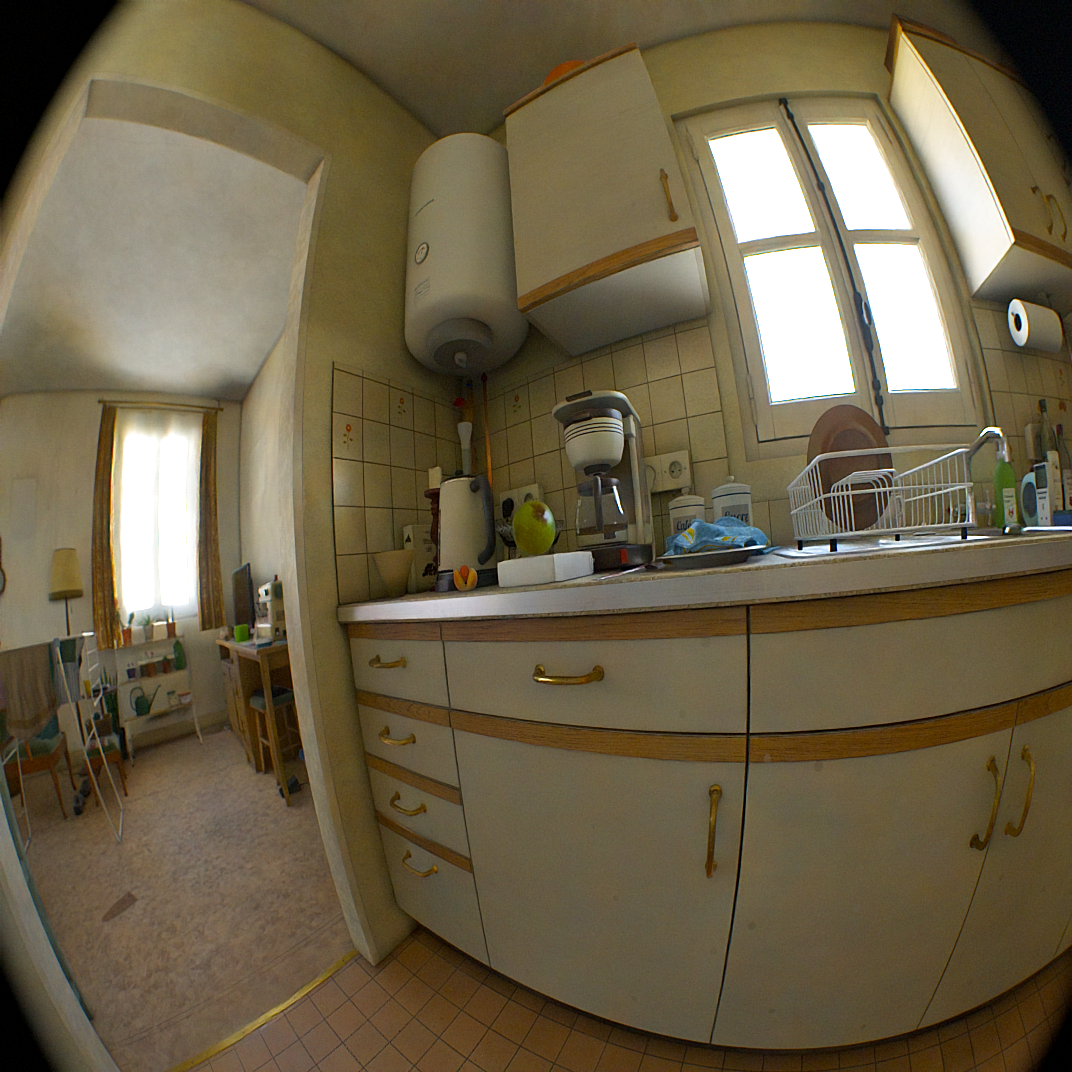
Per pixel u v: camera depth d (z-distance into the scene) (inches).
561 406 31.57
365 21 23.55
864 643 14.67
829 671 15.77
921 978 10.43
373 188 37.92
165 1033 12.33
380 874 37.19
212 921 31.49
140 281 43.57
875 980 12.73
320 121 28.06
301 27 19.37
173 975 19.82
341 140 31.70
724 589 17.48
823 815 15.88
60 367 36.24
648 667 21.04
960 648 11.29
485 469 53.91
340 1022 25.36
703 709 19.50
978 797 9.91
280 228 60.05
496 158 36.19
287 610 33.88
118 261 32.94
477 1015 28.99
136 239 33.21
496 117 47.02
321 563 34.62
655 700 20.93
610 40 33.22
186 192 34.90
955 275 18.64
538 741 25.10
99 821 35.94
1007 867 7.35
